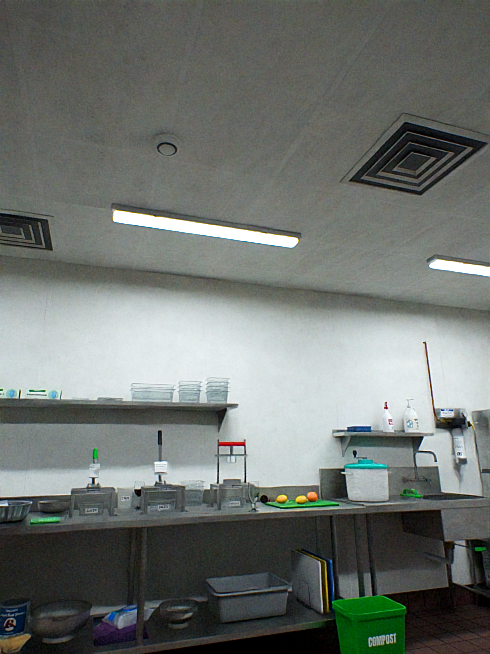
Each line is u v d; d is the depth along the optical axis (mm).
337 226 3021
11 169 2388
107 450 3276
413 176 2480
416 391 4292
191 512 2865
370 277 3909
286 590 2910
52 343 3348
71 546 3046
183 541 3279
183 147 2228
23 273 3414
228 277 3873
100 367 3413
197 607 2767
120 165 2361
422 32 1637
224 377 3710
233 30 1619
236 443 3215
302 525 3594
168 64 1756
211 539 3345
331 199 2698
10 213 2798
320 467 3773
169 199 2679
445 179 2502
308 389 3929
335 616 2728
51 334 3363
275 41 1664
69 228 3010
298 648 3030
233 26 1604
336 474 3763
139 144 2204
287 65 1766
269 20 1584
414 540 3874
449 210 2839
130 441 3343
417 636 3213
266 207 2778
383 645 2560
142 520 2589
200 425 3541
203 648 3046
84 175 2443
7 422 3118
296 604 3095
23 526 2400
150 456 3360
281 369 3896
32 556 2961
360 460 3525
